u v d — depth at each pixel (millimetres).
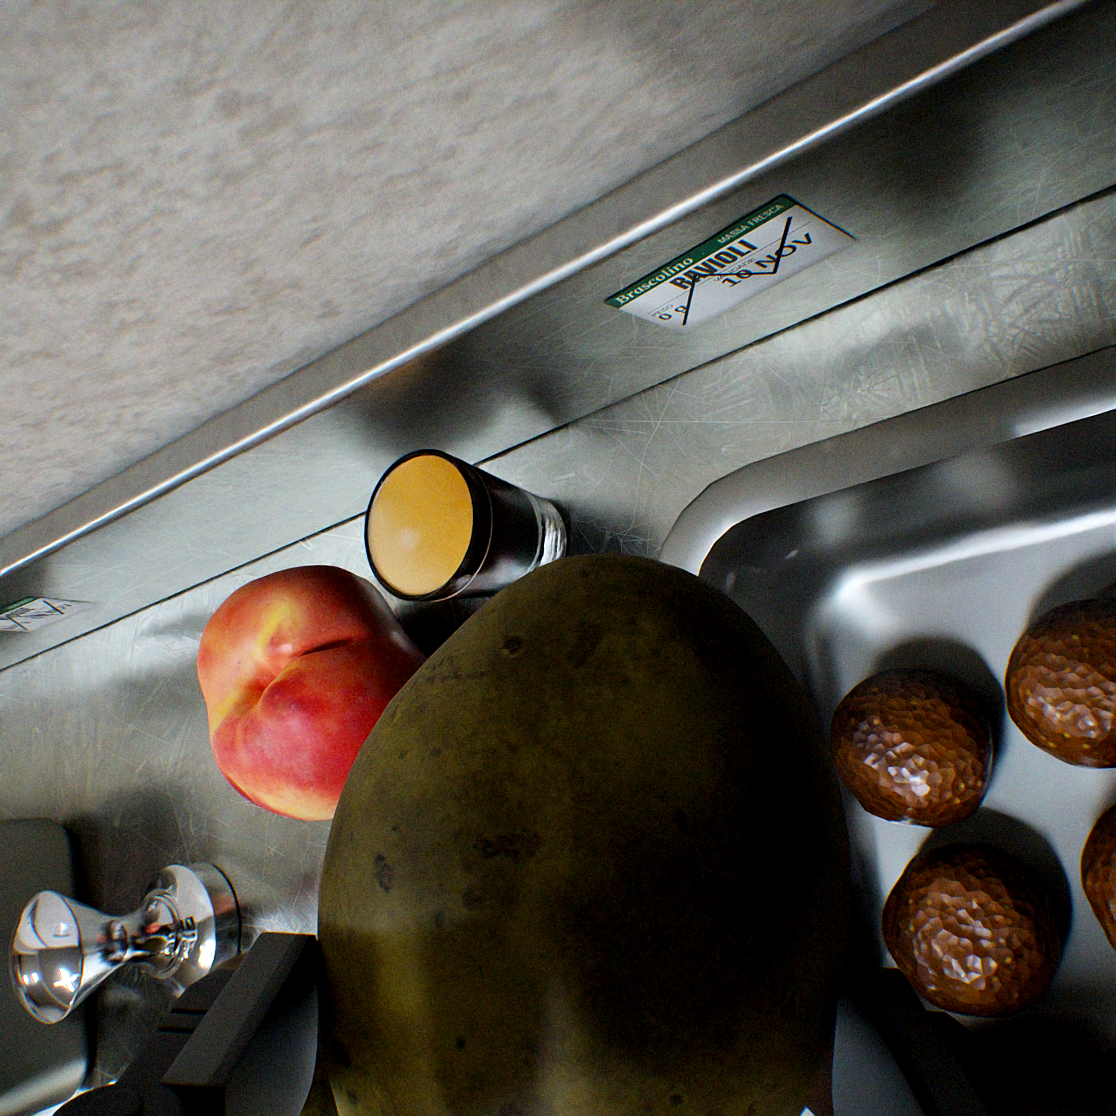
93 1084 530
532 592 137
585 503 383
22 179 251
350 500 432
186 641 519
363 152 262
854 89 239
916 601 307
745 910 114
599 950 109
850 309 329
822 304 327
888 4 241
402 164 269
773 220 274
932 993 266
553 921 111
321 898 137
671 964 110
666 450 364
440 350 315
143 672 538
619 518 373
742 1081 114
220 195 269
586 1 225
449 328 308
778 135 249
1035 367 295
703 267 292
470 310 303
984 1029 284
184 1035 121
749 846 116
